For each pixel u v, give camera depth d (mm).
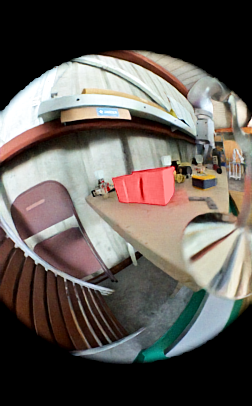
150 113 304
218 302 141
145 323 296
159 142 809
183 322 174
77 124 271
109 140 558
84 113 189
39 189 371
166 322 262
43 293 154
